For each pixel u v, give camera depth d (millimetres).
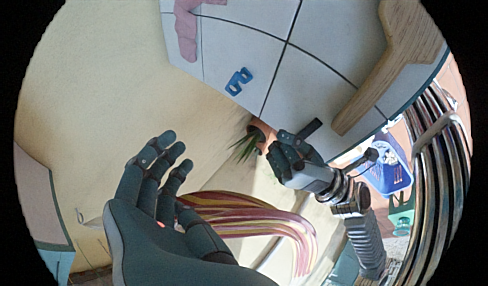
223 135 1340
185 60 330
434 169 95
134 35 219
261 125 1440
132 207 51
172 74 441
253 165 2138
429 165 110
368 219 174
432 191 79
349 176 191
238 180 2012
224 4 150
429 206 74
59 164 166
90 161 300
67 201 209
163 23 251
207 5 164
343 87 153
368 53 95
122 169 478
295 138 150
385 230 1287
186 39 260
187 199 652
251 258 1550
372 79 99
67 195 210
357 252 185
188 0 163
